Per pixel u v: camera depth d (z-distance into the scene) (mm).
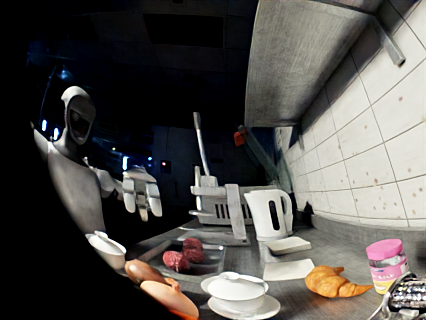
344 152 526
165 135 2534
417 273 126
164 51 2101
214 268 169
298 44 485
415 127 312
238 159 2939
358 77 500
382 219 329
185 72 2585
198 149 2640
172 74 2535
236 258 262
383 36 394
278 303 79
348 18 443
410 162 306
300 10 396
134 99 2782
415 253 193
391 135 366
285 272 210
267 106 744
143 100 2909
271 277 181
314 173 717
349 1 400
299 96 723
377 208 355
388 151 366
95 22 1133
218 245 309
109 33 1412
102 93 2253
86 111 162
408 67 345
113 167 1413
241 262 242
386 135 380
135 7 1386
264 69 541
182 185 2075
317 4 369
